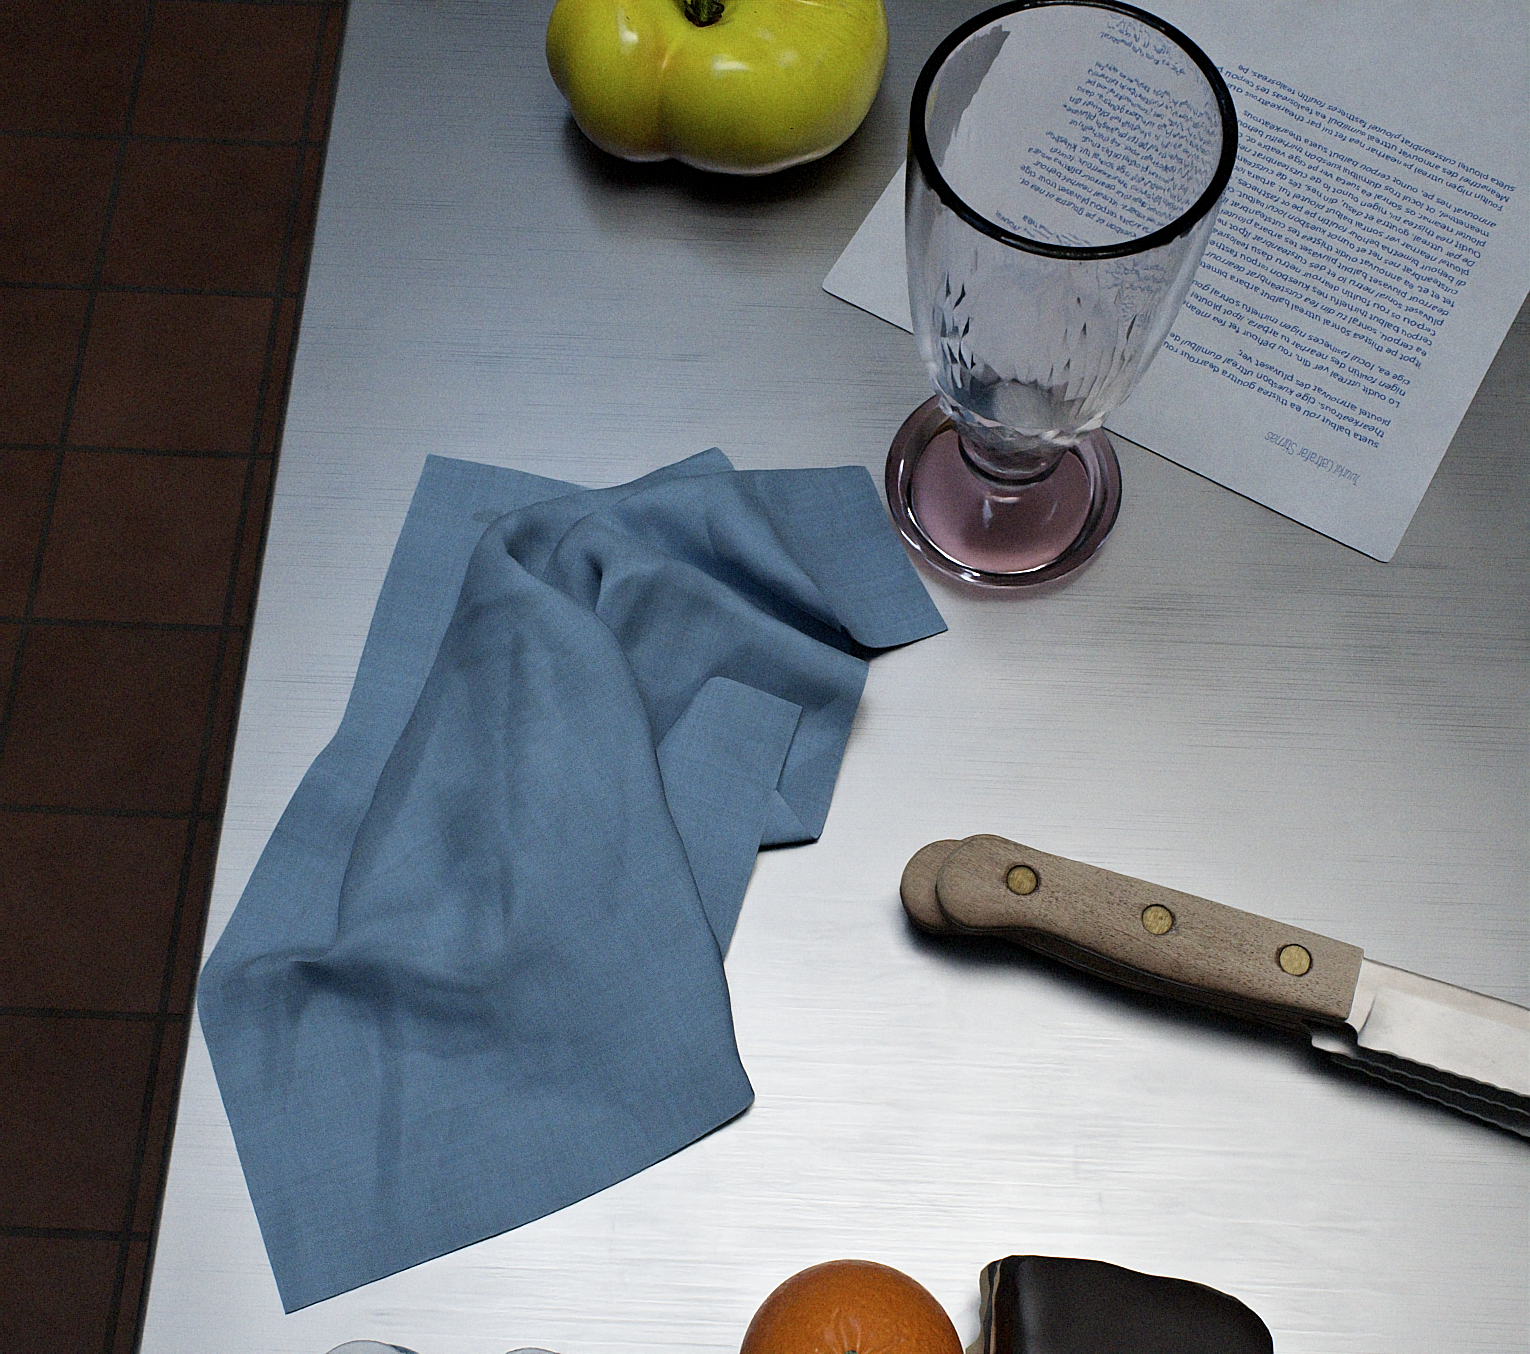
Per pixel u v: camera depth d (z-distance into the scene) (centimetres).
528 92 79.7
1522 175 78.4
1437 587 71.7
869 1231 63.0
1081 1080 64.8
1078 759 69.1
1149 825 68.2
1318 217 77.5
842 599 70.3
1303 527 72.5
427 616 70.8
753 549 68.7
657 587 67.0
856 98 74.8
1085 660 70.5
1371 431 73.9
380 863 65.6
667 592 67.2
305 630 70.8
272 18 195.9
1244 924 63.1
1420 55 80.5
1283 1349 61.7
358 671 70.0
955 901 63.4
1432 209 77.7
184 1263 62.5
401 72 80.1
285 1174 63.4
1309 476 73.2
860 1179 63.6
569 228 77.3
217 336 182.1
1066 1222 63.1
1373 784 68.8
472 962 63.5
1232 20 81.2
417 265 76.6
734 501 69.6
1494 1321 62.1
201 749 166.8
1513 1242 63.0
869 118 79.4
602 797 64.5
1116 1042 65.3
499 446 73.6
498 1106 64.2
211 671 169.5
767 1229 63.0
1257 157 78.6
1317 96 79.8
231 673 169.4
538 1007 63.9
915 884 64.8
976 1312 62.1
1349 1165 63.9
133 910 161.5
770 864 67.6
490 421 74.0
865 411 74.3
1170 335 75.5
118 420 178.7
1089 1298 57.0
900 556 71.8
